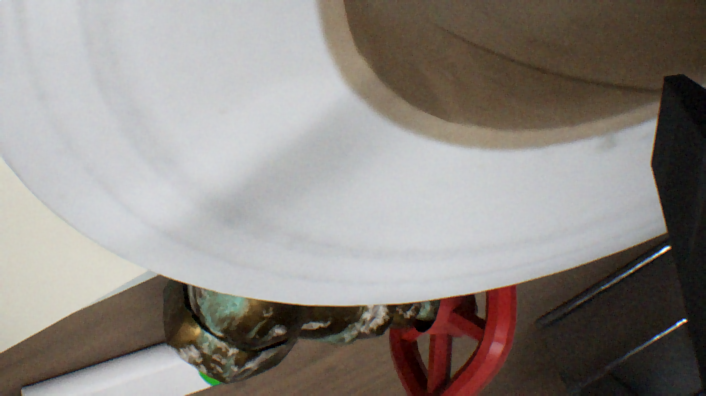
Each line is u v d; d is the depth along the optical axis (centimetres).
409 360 36.4
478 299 41.9
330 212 16.1
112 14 12.7
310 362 41.7
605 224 18.5
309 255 16.8
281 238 16.3
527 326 44.4
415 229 17.0
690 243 9.5
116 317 36.7
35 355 37.0
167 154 14.5
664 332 41.3
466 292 18.8
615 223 18.6
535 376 47.7
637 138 16.9
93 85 13.4
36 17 12.5
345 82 14.4
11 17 12.4
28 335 32.1
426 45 16.6
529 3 17.9
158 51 13.3
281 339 32.9
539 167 16.7
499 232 17.7
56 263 30.3
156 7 12.8
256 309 32.1
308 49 13.8
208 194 15.2
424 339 42.8
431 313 34.9
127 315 36.8
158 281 35.9
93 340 37.2
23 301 31.0
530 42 17.4
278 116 14.5
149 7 12.8
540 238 18.1
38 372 37.7
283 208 15.8
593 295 43.4
